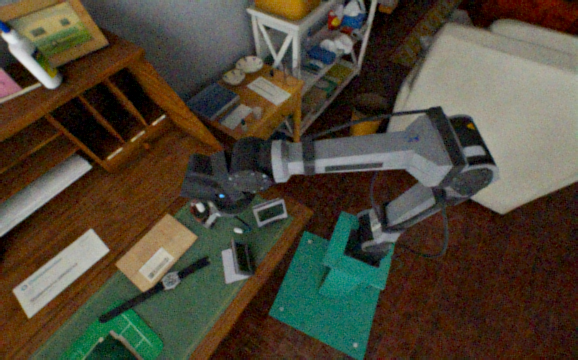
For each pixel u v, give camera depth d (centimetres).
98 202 75.0
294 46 119.5
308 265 135.3
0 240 69.4
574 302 124.9
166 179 78.7
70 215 72.9
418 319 122.4
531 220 147.4
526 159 110.7
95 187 77.7
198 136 84.6
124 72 82.0
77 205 74.6
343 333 118.8
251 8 116.8
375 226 52.4
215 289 61.9
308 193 159.6
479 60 95.1
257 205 73.2
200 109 111.3
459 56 97.9
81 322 58.6
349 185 162.0
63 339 57.0
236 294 61.2
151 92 80.6
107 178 79.3
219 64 123.5
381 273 63.6
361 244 58.5
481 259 136.5
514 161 114.4
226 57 125.0
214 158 34.7
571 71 84.0
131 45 67.6
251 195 39.2
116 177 79.5
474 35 94.2
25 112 55.0
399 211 45.8
